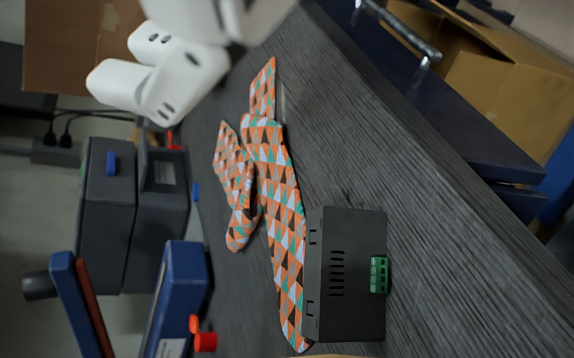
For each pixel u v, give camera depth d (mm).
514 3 1383
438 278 241
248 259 514
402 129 283
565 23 1223
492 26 1179
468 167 266
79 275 589
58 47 831
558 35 1238
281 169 438
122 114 1654
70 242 1121
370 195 307
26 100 1325
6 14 1576
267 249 465
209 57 93
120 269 858
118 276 867
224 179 619
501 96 875
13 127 1398
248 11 76
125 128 1590
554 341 180
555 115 943
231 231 507
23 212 1148
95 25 834
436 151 269
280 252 422
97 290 875
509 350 198
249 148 492
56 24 807
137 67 145
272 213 450
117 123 1598
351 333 268
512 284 200
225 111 670
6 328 903
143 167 775
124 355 938
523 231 225
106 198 761
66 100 1608
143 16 849
